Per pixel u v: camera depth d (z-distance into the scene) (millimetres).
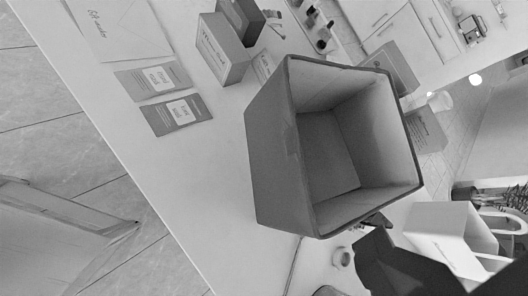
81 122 822
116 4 425
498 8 1444
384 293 67
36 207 701
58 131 779
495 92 4676
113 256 769
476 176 2385
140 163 377
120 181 837
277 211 358
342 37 2041
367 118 557
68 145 784
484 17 1680
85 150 806
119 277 762
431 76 2152
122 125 378
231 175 461
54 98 798
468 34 1670
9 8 798
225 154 466
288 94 303
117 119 376
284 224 339
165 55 451
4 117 717
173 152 411
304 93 479
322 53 737
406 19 1739
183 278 862
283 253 477
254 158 451
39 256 381
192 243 387
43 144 749
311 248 519
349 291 546
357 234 615
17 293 358
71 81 356
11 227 373
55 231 400
